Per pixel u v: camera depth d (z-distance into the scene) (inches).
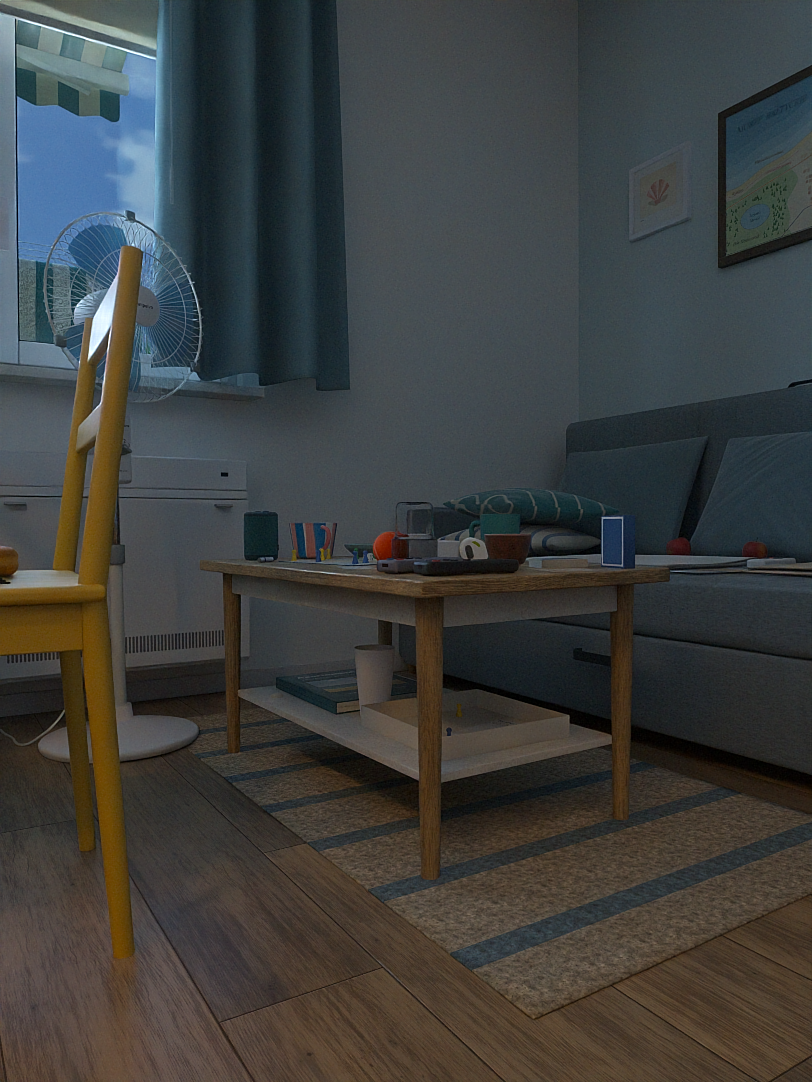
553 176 124.76
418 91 111.25
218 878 45.55
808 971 35.60
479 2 116.47
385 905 42.23
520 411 122.25
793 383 93.96
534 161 122.65
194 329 86.09
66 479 48.55
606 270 122.79
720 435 96.93
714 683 64.68
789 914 40.89
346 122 105.42
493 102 118.23
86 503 81.52
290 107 91.91
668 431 103.79
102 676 36.19
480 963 36.27
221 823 54.09
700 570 69.47
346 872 45.99
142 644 84.82
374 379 108.57
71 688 48.73
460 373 116.13
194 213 85.71
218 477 89.30
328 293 99.38
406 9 109.91
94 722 36.23
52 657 80.12
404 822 53.78
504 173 119.61
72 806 57.43
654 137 114.21
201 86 91.70
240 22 87.49
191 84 84.32
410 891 43.55
